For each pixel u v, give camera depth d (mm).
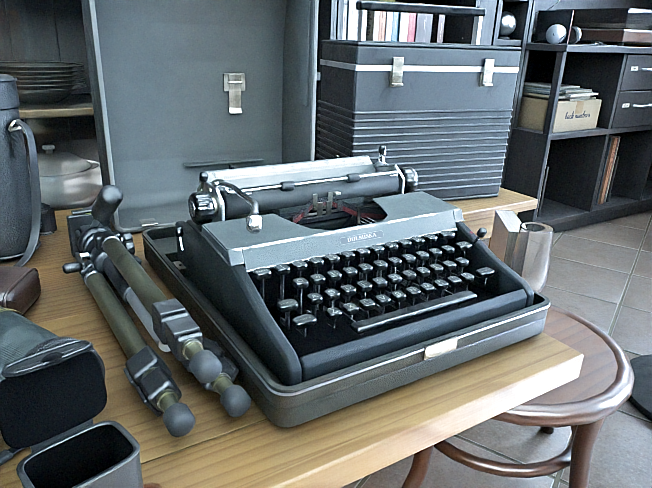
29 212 740
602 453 1122
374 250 574
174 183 985
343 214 679
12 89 686
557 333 988
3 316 449
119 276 607
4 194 701
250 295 488
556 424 775
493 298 558
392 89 950
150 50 890
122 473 339
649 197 2715
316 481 408
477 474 1056
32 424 341
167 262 646
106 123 778
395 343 492
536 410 776
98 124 849
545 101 2159
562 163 2522
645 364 1386
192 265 617
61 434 356
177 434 411
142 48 883
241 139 1020
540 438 1158
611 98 2277
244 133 1018
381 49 916
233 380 481
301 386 429
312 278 521
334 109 1017
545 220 2308
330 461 414
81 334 571
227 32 934
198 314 570
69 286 674
